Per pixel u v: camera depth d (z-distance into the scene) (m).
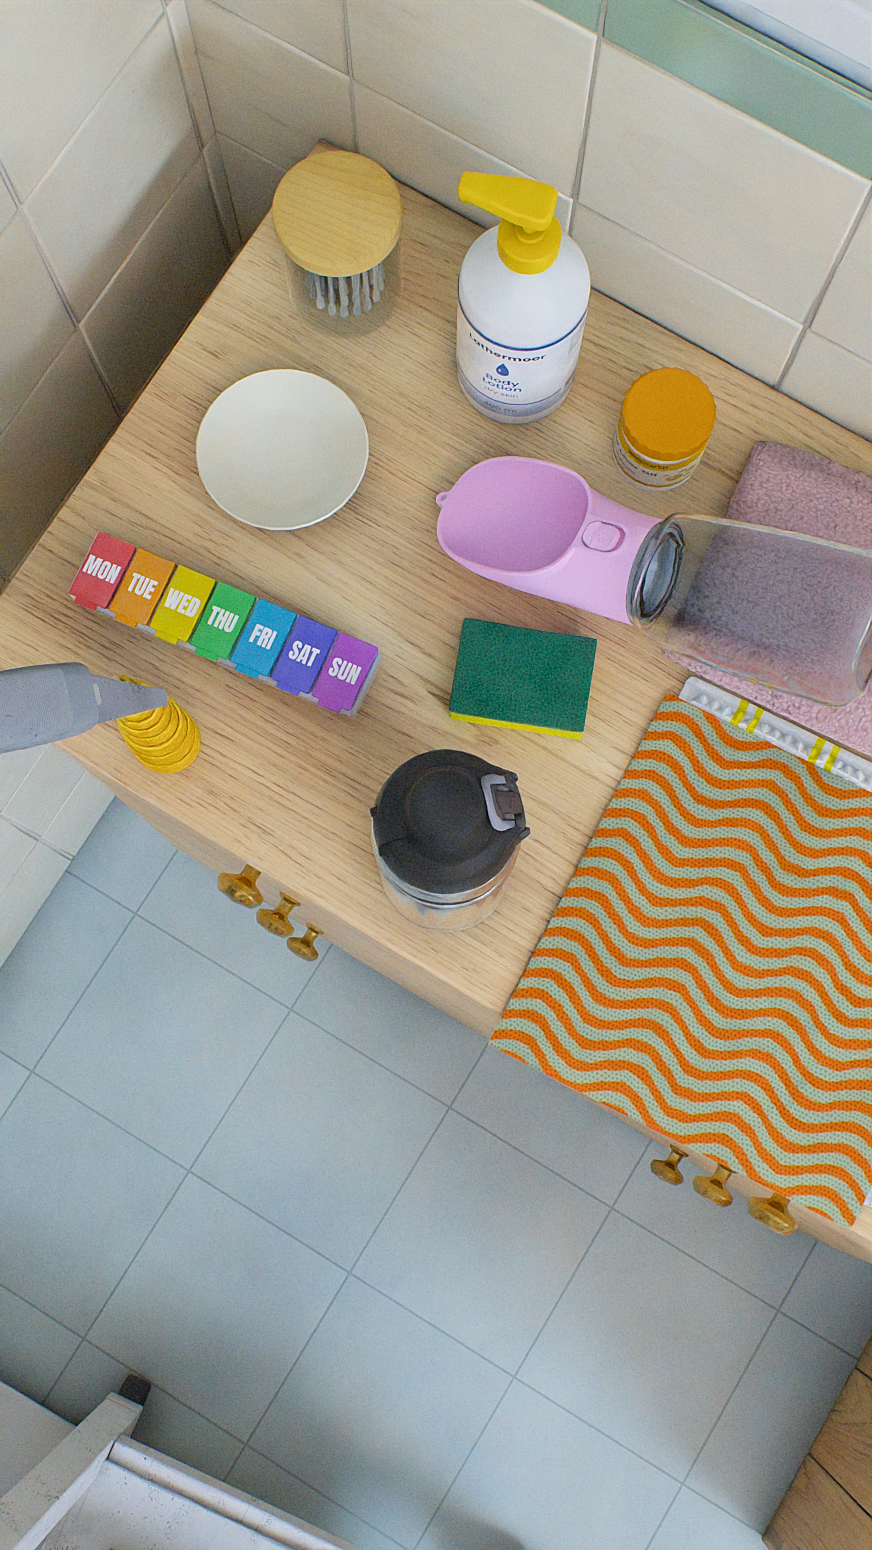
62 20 0.885
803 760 0.967
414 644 0.984
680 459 0.950
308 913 1.396
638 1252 1.724
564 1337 1.707
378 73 0.946
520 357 0.912
